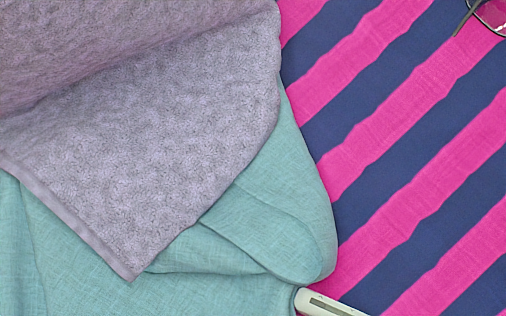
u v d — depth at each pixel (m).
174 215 0.761
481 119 0.831
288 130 0.808
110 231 0.769
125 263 0.773
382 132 0.834
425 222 0.817
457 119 0.832
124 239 0.767
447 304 0.804
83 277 0.800
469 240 0.812
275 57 0.810
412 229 0.817
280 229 0.765
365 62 0.847
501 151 0.825
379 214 0.822
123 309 0.806
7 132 0.844
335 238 0.775
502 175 0.821
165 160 0.776
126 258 0.771
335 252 0.770
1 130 0.848
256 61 0.808
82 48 0.669
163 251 0.773
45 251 0.804
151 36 0.707
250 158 0.793
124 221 0.764
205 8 0.731
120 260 0.773
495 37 0.843
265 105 0.797
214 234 0.776
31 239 0.817
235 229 0.772
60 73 0.699
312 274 0.759
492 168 0.822
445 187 0.822
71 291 0.794
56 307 0.788
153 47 0.746
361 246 0.818
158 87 0.817
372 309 0.808
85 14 0.630
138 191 0.763
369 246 0.818
